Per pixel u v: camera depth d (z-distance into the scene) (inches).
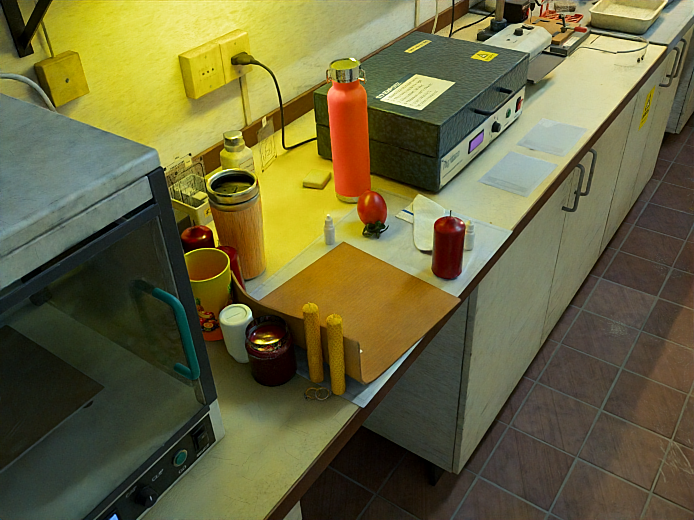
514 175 54.88
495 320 60.82
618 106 64.58
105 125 47.23
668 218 110.56
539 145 58.71
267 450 34.38
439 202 52.12
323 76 66.67
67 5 41.93
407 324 41.11
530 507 70.28
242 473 33.35
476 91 53.37
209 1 51.33
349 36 68.07
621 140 81.48
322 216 51.15
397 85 54.79
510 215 50.37
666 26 80.93
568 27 76.41
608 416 79.17
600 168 76.75
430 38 63.10
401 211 51.06
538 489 71.85
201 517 31.53
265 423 35.76
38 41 41.15
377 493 72.24
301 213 51.58
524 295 66.79
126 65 47.02
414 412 67.29
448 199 52.41
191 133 54.36
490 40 69.67
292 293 43.80
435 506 70.70
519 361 75.14
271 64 59.64
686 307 93.62
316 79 65.87
